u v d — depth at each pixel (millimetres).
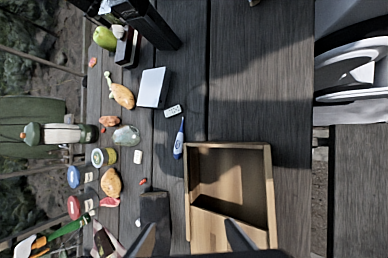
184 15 256
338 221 335
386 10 158
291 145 159
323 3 197
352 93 390
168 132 275
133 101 323
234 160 192
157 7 301
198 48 236
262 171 171
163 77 255
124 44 305
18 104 2590
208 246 170
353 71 315
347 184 327
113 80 413
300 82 155
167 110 266
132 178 345
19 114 2627
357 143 319
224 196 200
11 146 2697
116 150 392
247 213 181
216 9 218
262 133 176
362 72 361
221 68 211
